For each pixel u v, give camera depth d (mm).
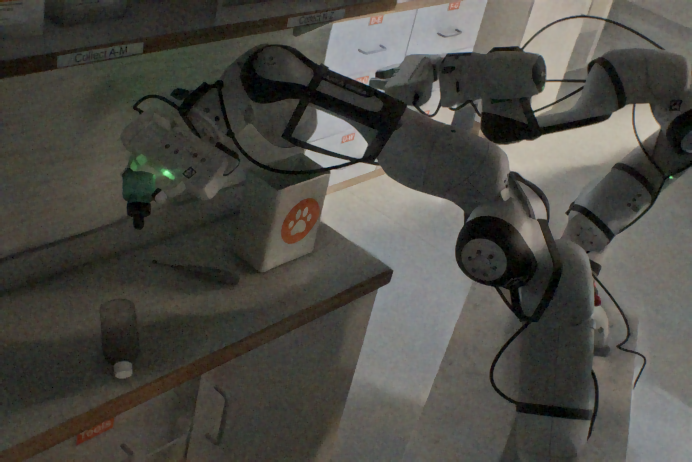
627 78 1843
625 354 2335
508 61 1739
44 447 1519
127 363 1635
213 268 1922
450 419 2002
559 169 4869
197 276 1924
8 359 1627
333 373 2198
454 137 1415
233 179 2126
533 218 1427
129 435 1719
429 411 2009
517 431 1503
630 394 2205
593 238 2088
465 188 1408
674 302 4015
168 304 1843
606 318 2328
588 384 1487
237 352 1802
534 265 1389
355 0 1829
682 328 3858
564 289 1414
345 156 1462
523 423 1488
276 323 1864
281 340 1948
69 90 1666
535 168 4819
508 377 2162
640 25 7354
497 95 1766
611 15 7413
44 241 1801
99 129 1762
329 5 1774
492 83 1749
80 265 1881
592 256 2221
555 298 1420
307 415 2207
